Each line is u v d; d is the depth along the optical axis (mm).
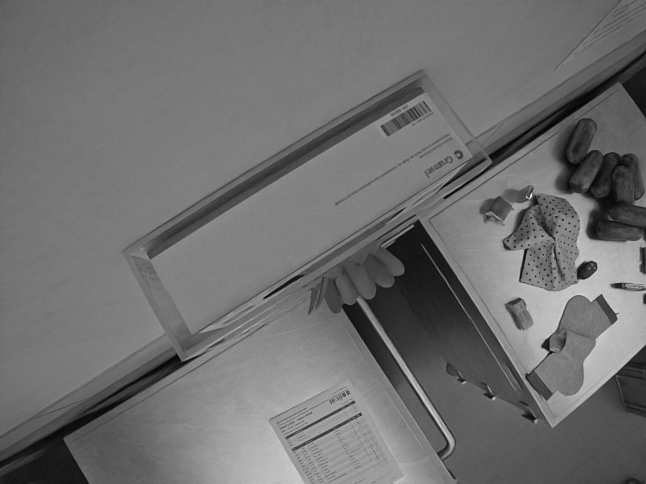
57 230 191
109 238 238
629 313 949
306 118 254
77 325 355
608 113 1046
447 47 277
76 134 141
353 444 904
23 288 221
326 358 940
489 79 428
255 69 175
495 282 967
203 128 194
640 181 942
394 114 294
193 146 203
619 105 1051
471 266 974
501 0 250
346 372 934
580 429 1824
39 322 287
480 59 344
